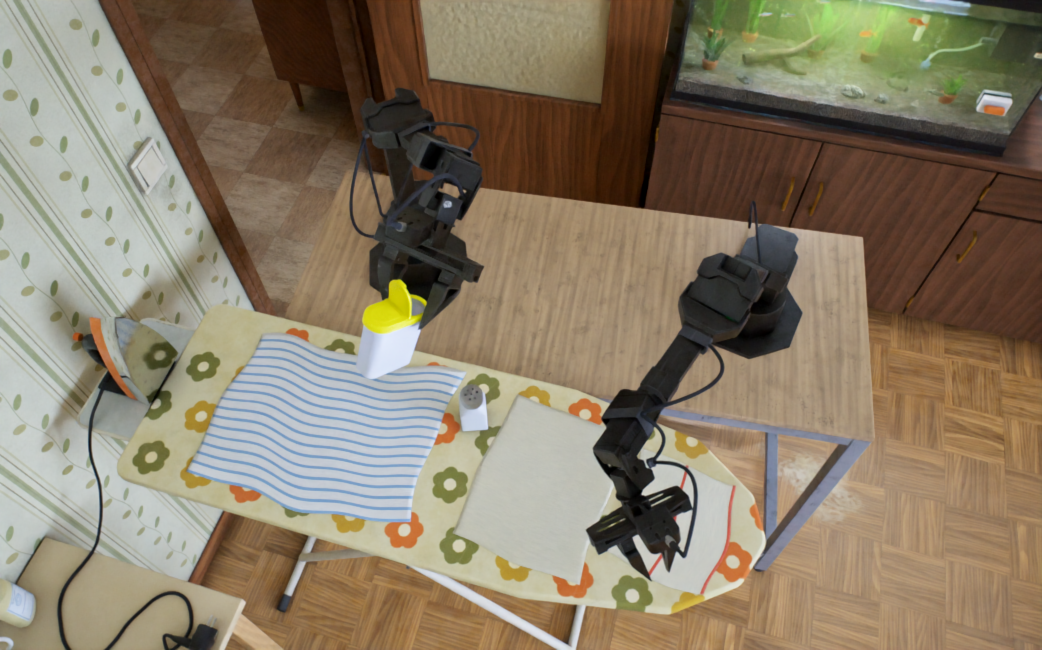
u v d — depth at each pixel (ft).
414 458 4.588
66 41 4.313
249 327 5.125
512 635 6.782
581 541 4.296
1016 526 7.167
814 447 7.641
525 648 6.722
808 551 7.099
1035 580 6.905
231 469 4.585
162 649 4.615
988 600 6.825
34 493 4.854
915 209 7.041
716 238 5.627
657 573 4.189
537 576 4.202
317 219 9.413
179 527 6.594
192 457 4.636
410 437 4.662
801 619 6.785
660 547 3.412
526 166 8.836
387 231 3.232
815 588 6.922
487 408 4.754
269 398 4.834
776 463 7.095
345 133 10.197
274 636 6.835
